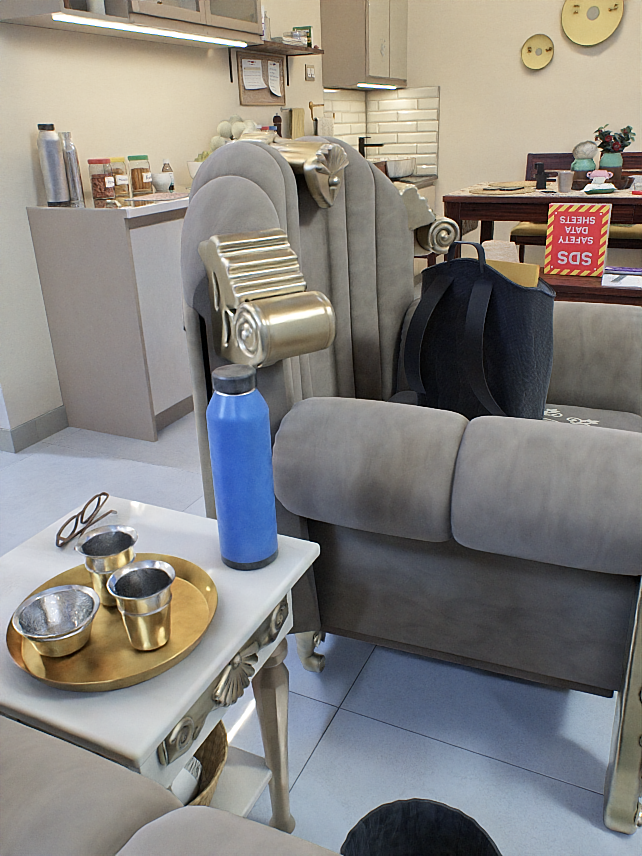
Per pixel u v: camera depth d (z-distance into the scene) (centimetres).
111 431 286.3
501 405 149.1
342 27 438.9
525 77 470.7
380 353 190.2
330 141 163.7
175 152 335.1
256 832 50.1
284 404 122.4
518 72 471.4
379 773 133.4
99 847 47.9
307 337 106.1
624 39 439.9
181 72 331.0
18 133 255.2
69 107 274.4
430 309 151.7
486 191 381.5
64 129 273.7
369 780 132.0
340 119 486.1
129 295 256.6
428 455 108.8
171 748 79.7
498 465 104.8
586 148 378.8
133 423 279.3
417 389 165.5
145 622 81.0
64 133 265.0
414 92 503.3
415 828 100.3
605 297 303.3
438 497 108.0
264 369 119.3
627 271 326.1
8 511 230.9
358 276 174.6
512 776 131.8
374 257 179.3
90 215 251.0
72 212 254.0
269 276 108.5
